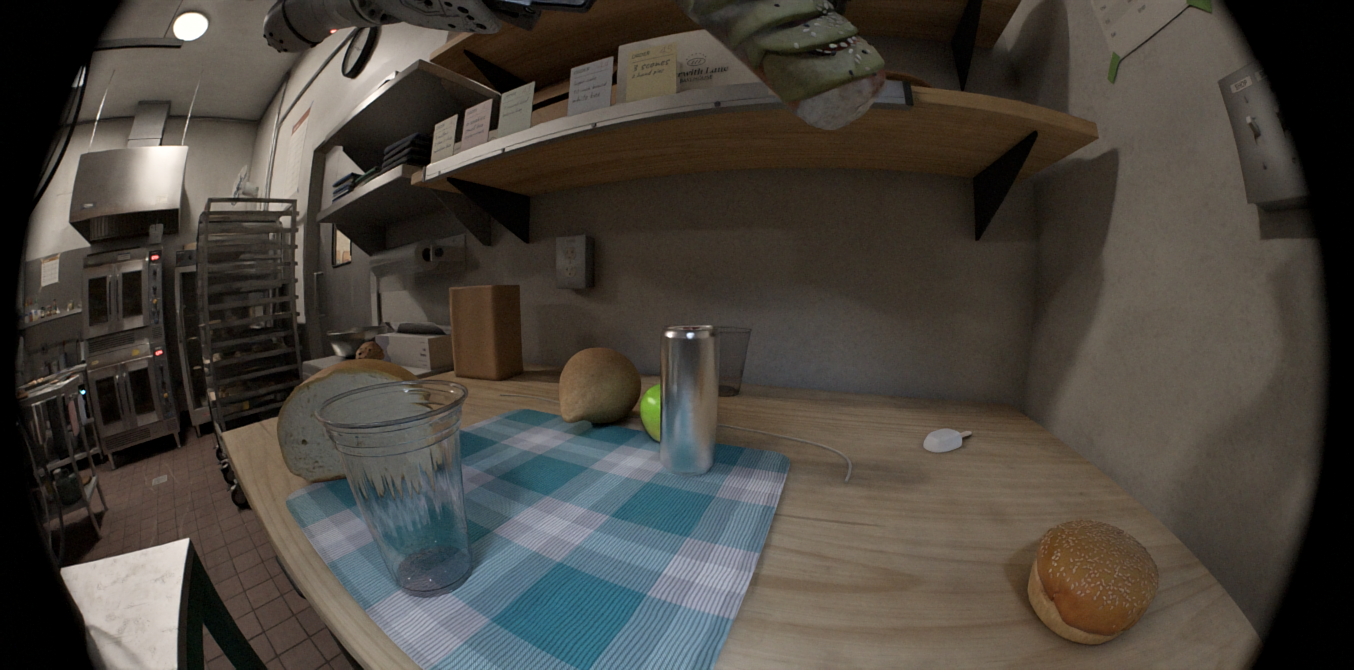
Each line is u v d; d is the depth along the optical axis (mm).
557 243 856
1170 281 189
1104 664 77
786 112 444
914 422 519
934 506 294
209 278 1210
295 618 758
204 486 1214
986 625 150
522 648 161
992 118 327
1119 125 220
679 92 442
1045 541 160
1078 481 275
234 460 281
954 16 415
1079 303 400
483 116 560
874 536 264
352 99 1242
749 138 550
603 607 199
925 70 542
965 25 408
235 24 805
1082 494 249
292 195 1645
